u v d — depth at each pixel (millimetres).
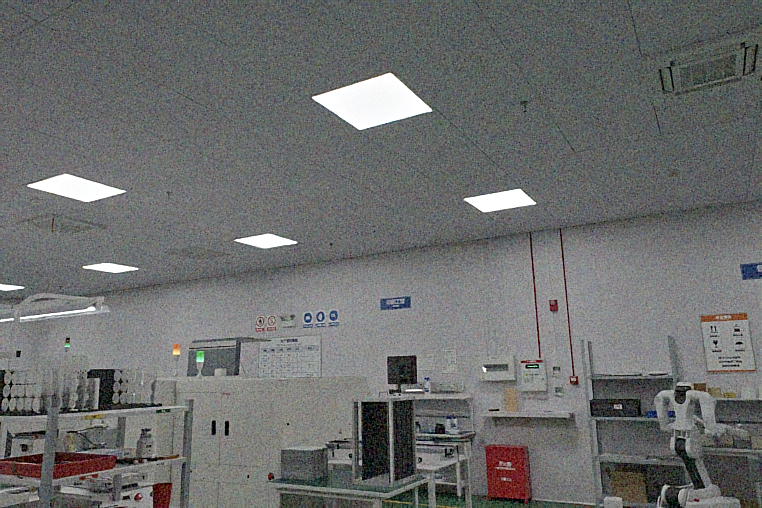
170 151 4437
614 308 6641
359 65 3266
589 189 5613
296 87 3498
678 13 2864
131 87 3457
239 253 8130
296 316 8917
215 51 3096
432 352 7676
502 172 5074
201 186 5260
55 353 11843
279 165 4782
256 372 9122
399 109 3820
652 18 2899
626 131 4268
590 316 6756
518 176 5189
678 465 5668
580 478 6513
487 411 7003
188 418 2382
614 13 2849
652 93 3621
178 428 4828
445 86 3528
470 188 5494
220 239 7284
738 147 4632
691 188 5660
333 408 4898
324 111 3824
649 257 6549
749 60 3276
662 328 6360
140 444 2379
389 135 4231
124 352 10784
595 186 5526
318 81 3433
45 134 4087
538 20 2889
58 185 5151
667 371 6264
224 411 4609
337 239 7431
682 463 5654
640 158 4819
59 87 3442
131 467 2131
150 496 3259
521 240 7331
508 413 6799
